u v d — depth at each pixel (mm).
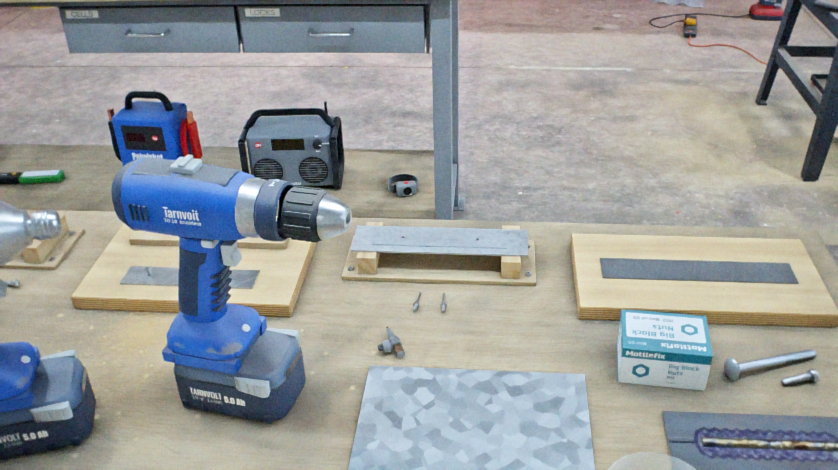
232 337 771
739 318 890
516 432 772
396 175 2610
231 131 3438
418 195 2546
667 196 2887
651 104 3539
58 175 2679
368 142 3311
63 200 2590
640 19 4478
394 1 2102
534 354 866
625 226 1069
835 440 744
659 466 734
